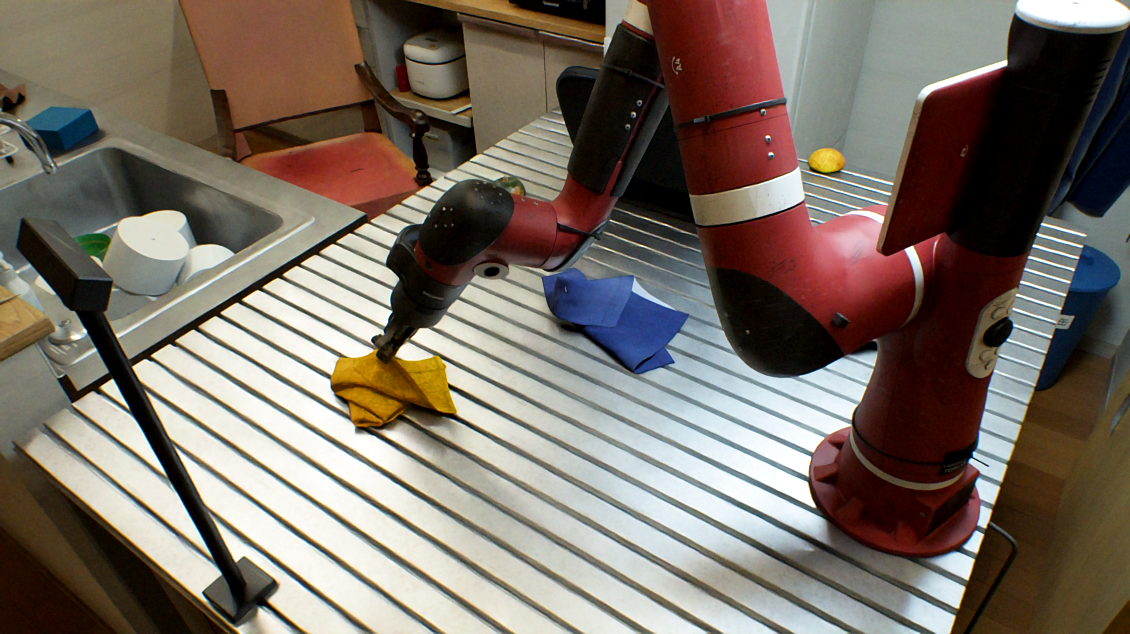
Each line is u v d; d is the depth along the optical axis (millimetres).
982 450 1052
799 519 972
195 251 1635
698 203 734
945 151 662
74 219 1902
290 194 1705
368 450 1076
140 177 1910
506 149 1769
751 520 972
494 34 2632
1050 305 1288
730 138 689
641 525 970
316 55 2701
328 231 1586
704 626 872
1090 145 2142
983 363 801
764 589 898
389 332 1031
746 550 939
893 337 855
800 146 2129
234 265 1493
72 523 1312
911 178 663
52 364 1228
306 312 1326
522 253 936
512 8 2556
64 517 1295
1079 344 2505
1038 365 1177
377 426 1110
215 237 1843
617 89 877
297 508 1002
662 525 970
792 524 966
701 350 1220
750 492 1006
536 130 1834
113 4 3166
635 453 1069
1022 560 1924
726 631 860
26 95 2163
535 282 1369
